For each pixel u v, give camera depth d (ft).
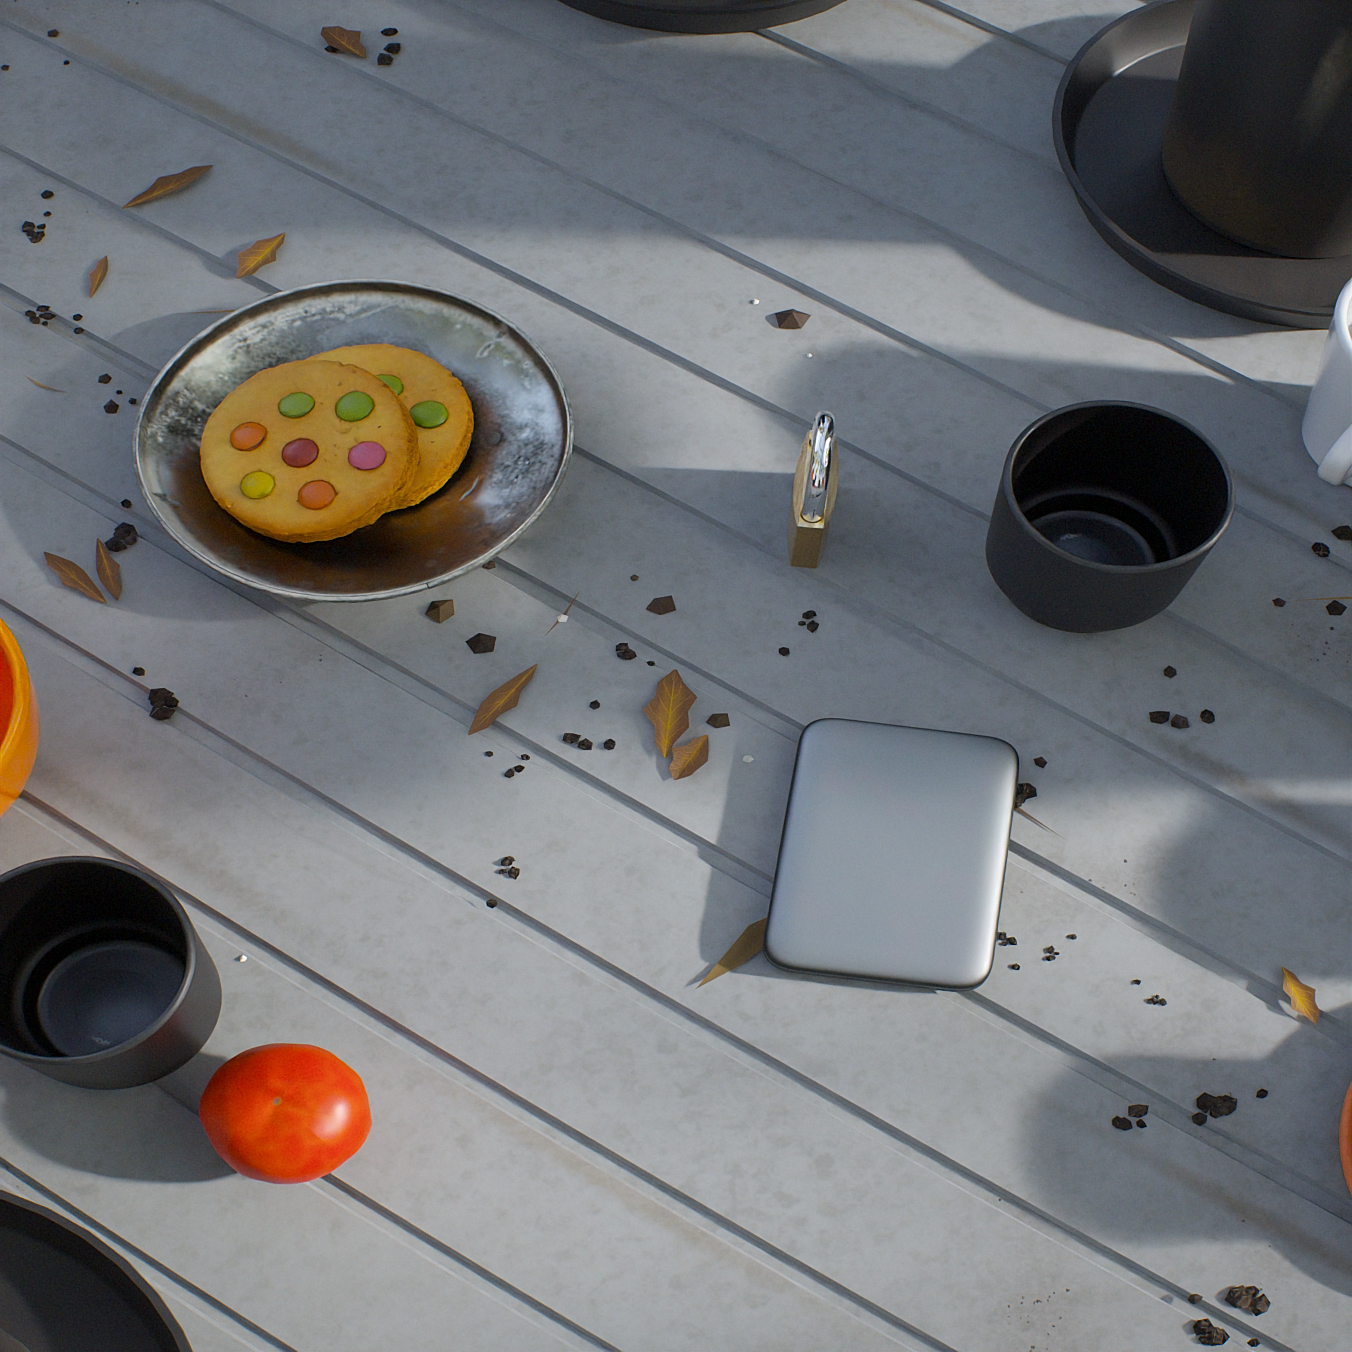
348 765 2.874
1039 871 2.846
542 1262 2.598
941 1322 2.577
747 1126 2.679
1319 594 3.021
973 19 3.472
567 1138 2.678
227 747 2.893
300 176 3.306
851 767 2.838
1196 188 3.211
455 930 2.780
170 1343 2.475
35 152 3.306
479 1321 2.565
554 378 3.028
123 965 2.723
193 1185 2.626
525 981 2.753
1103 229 3.217
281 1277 2.580
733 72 3.401
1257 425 3.139
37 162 3.297
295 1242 2.600
